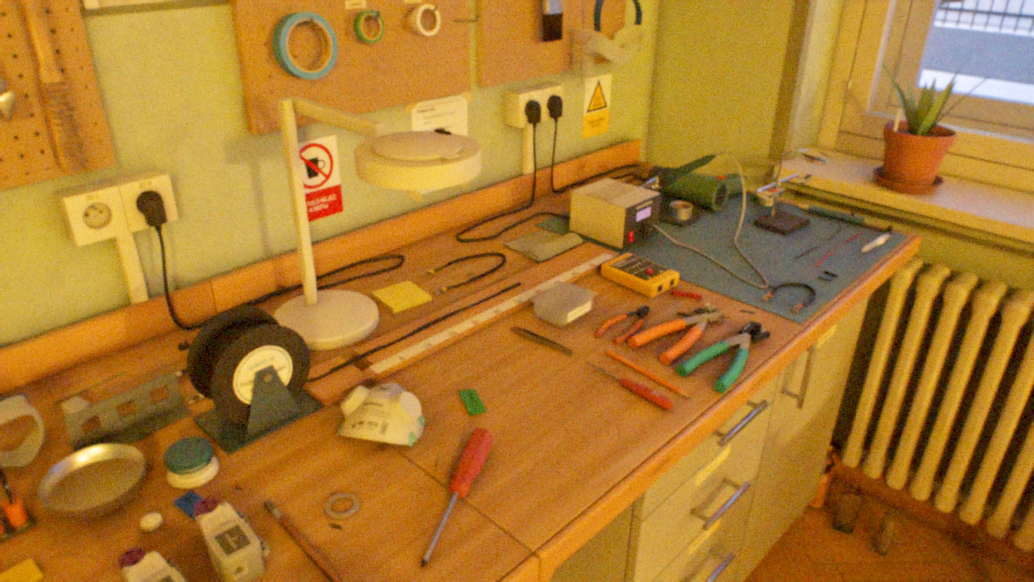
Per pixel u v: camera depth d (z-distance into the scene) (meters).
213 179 1.168
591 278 1.342
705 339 1.152
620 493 0.850
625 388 1.031
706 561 1.415
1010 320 1.537
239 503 0.824
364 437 0.892
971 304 1.712
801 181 1.549
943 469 1.891
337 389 1.003
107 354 1.100
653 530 1.156
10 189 0.965
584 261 1.377
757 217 1.611
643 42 1.884
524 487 0.852
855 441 1.894
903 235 1.527
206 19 1.077
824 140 1.892
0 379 0.999
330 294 1.234
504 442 0.924
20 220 0.986
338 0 1.197
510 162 1.666
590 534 0.828
